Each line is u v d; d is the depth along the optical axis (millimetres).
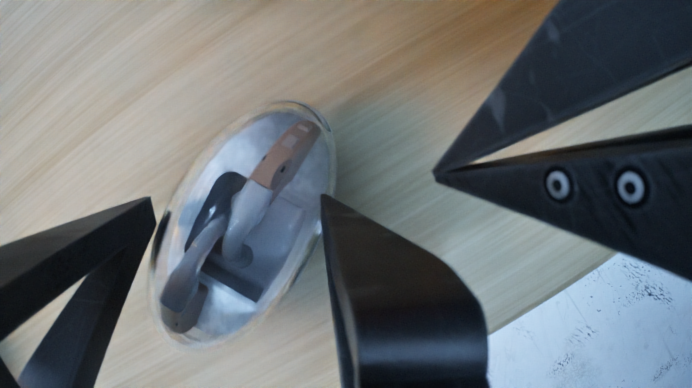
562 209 73
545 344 339
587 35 60
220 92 194
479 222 191
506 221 190
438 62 187
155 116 197
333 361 200
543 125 72
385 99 190
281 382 203
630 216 62
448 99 188
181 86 195
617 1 54
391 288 80
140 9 194
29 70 200
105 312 118
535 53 69
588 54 61
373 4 187
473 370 71
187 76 195
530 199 79
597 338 335
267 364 202
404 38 187
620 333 334
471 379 71
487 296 193
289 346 201
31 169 204
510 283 192
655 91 180
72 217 204
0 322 77
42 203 205
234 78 193
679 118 180
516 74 73
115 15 195
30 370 103
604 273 331
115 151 200
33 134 203
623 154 61
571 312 336
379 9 187
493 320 194
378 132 191
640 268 329
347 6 188
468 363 71
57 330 111
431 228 192
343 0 188
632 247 63
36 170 204
